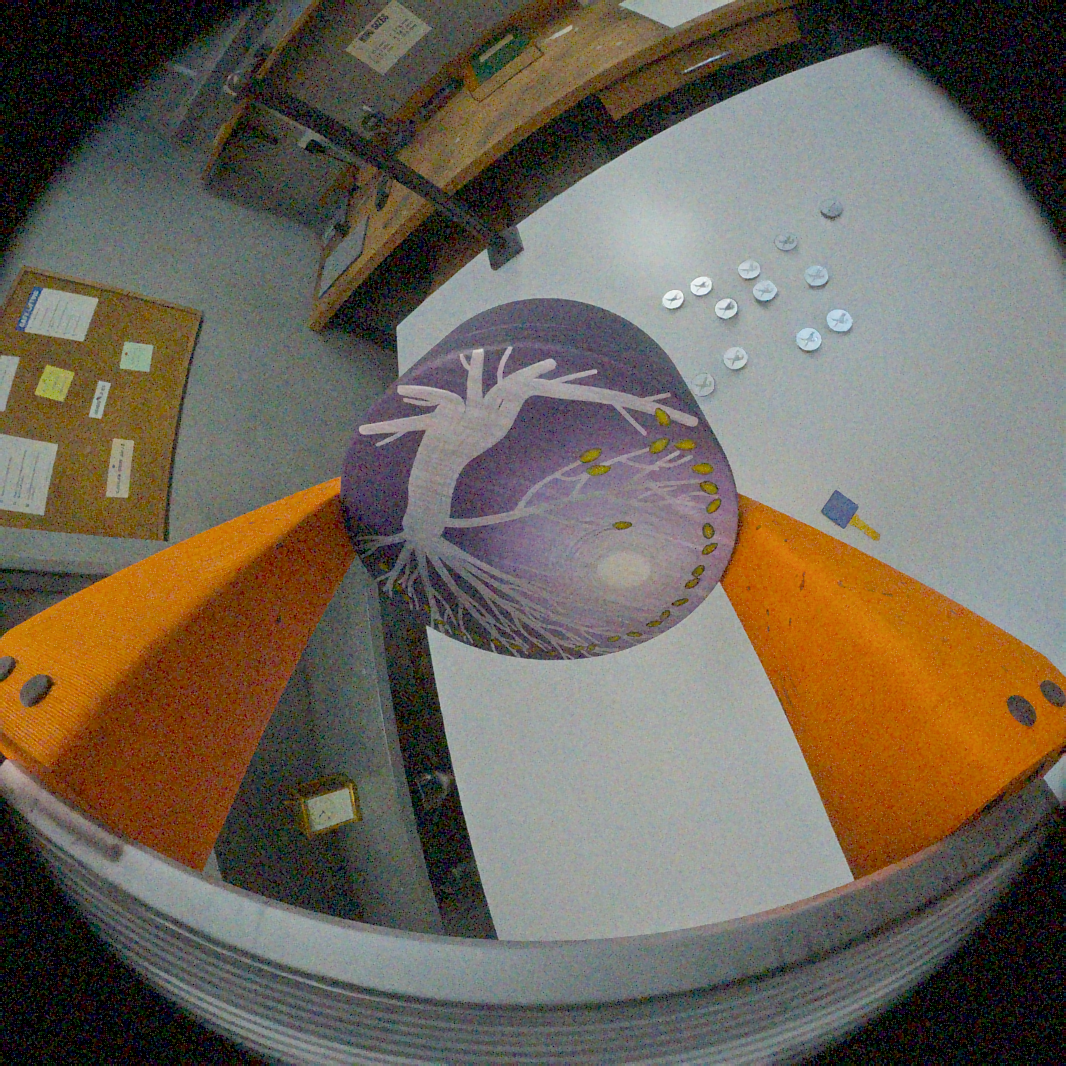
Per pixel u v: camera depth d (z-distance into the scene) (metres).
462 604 0.095
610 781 0.402
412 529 0.081
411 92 0.841
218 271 0.853
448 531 0.081
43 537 0.303
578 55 0.529
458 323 0.616
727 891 0.305
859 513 0.289
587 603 0.090
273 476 0.930
